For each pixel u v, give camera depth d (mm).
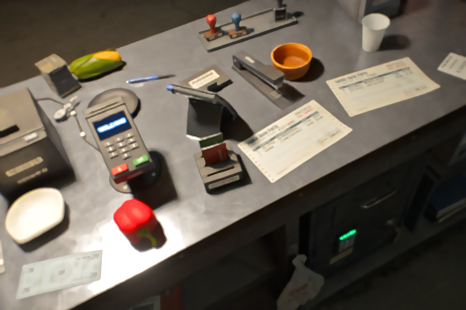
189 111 999
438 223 1790
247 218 876
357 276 1670
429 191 1528
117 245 848
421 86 1065
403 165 1257
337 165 930
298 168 933
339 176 953
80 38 3063
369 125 998
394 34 1212
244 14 1346
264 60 1189
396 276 1753
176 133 1034
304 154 955
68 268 823
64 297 789
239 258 1327
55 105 1136
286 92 1096
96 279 805
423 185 1545
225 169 902
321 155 951
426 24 1228
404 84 1074
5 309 786
